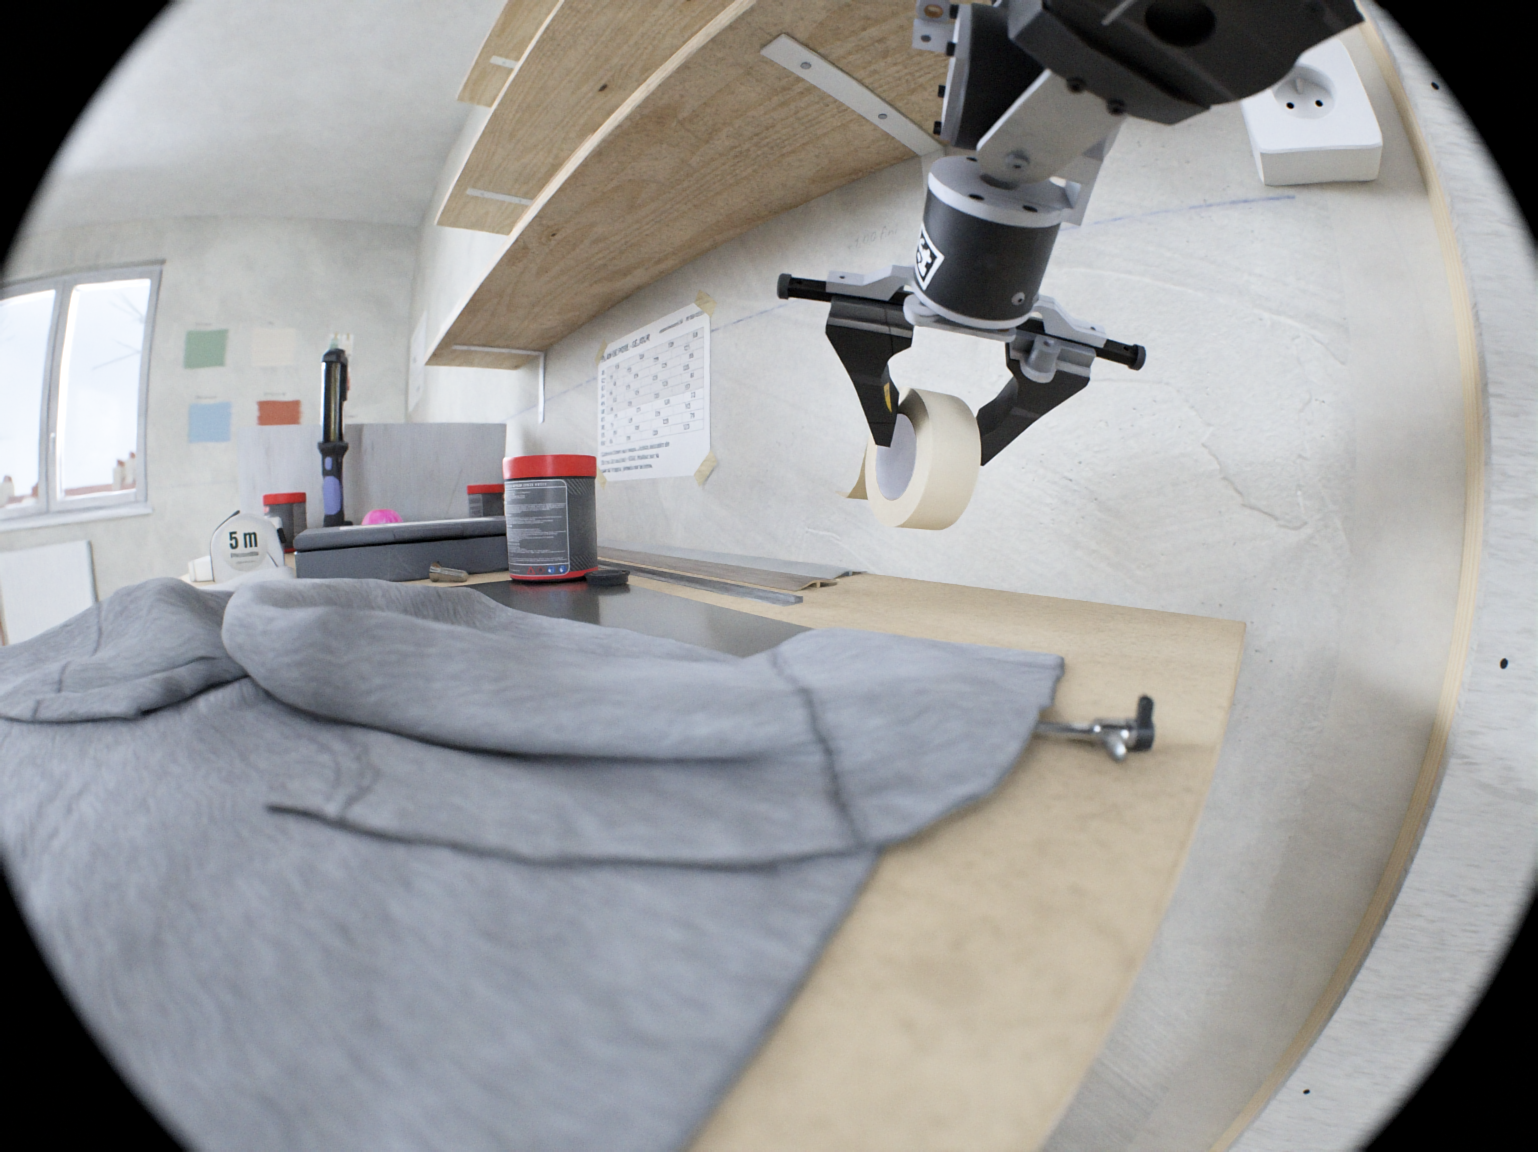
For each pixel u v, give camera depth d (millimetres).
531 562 404
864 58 275
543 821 93
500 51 789
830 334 257
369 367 2601
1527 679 112
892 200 418
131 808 69
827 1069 51
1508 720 120
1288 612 248
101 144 825
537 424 1052
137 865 55
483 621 245
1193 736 130
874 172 423
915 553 447
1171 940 296
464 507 1110
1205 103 94
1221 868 274
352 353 2521
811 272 495
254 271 2043
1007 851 92
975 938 71
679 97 316
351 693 116
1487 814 122
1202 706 149
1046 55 101
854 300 244
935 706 124
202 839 69
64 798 60
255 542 412
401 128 1706
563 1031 52
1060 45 95
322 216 2218
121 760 85
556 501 402
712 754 119
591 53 546
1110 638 237
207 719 116
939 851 95
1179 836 88
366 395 2615
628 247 576
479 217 965
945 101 163
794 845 92
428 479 1039
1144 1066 295
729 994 61
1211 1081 250
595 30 502
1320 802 229
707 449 636
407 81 1425
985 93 135
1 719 73
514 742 115
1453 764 144
